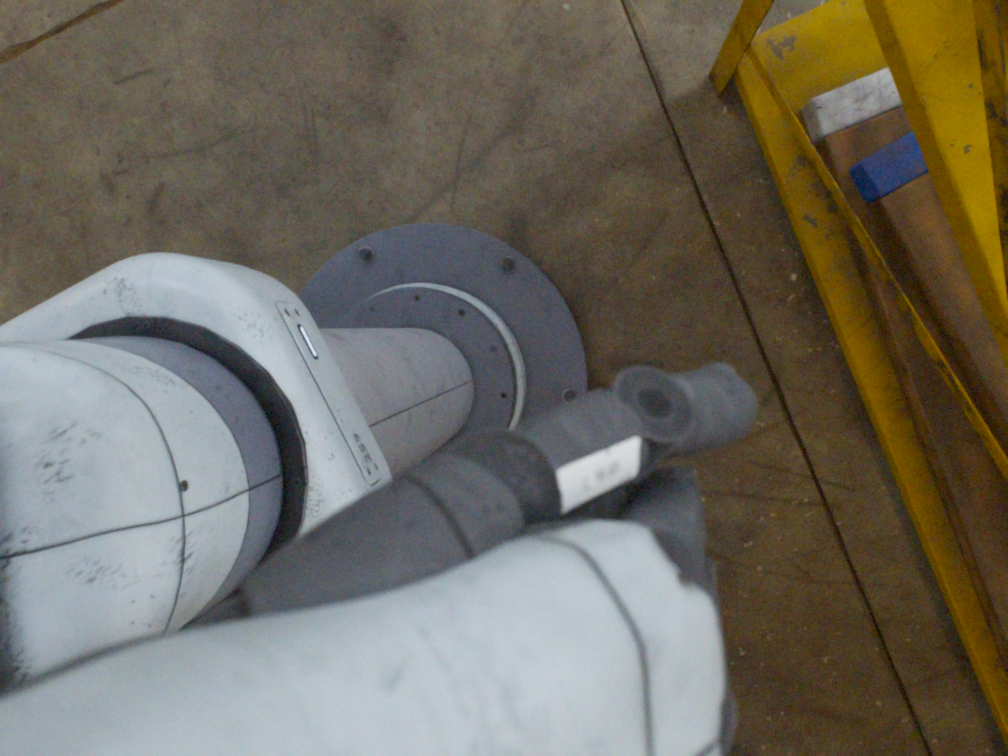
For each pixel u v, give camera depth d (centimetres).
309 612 8.8
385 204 115.9
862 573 113.2
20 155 121.2
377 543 9.6
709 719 10.6
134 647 8.1
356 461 40.5
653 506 13.0
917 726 114.8
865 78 92.1
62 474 26.0
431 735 8.0
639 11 109.8
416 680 8.2
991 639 100.4
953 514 97.0
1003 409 89.4
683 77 110.0
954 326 89.2
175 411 30.3
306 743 7.4
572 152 112.4
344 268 112.6
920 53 58.5
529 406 111.5
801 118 97.5
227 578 34.2
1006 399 89.2
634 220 112.3
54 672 7.9
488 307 109.0
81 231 121.2
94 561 27.0
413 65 113.7
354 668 8.1
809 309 110.8
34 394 26.5
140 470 28.0
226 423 33.5
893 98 91.9
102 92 119.0
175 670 7.6
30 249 122.3
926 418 94.7
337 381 43.7
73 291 38.8
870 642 113.9
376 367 61.9
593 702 9.1
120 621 27.8
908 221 88.7
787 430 112.6
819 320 110.8
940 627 112.7
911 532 112.0
